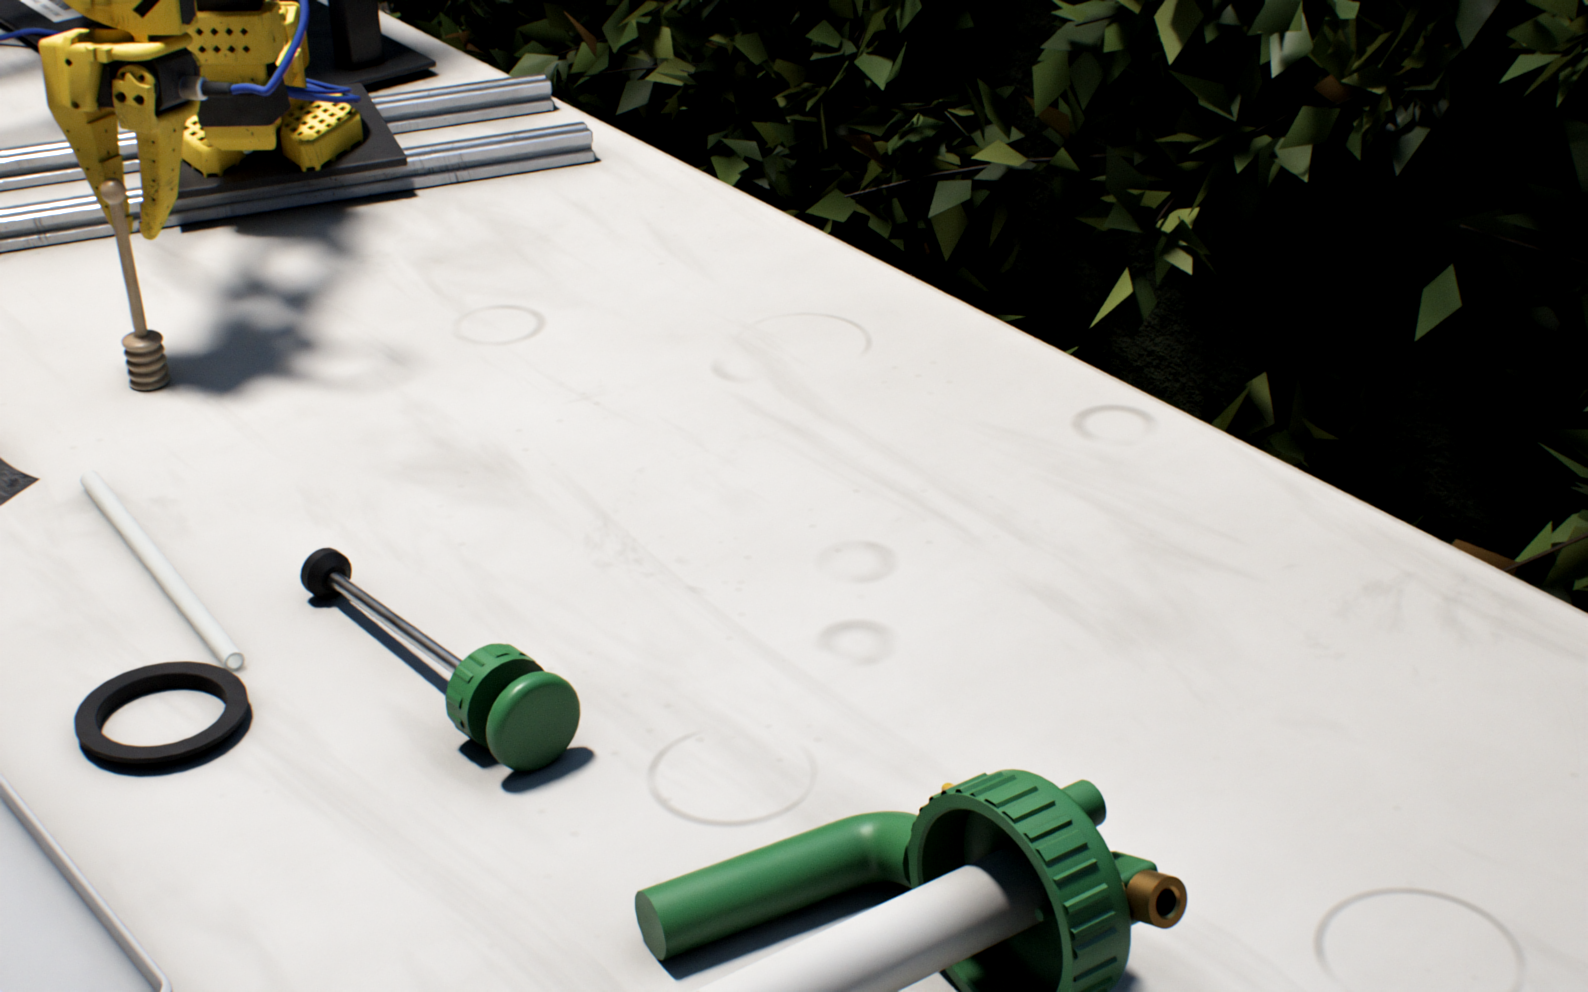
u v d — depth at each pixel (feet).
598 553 3.458
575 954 2.698
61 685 3.187
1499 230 3.998
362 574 3.419
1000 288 5.436
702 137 6.234
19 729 3.100
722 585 3.376
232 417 3.847
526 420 3.820
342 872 2.833
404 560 3.451
